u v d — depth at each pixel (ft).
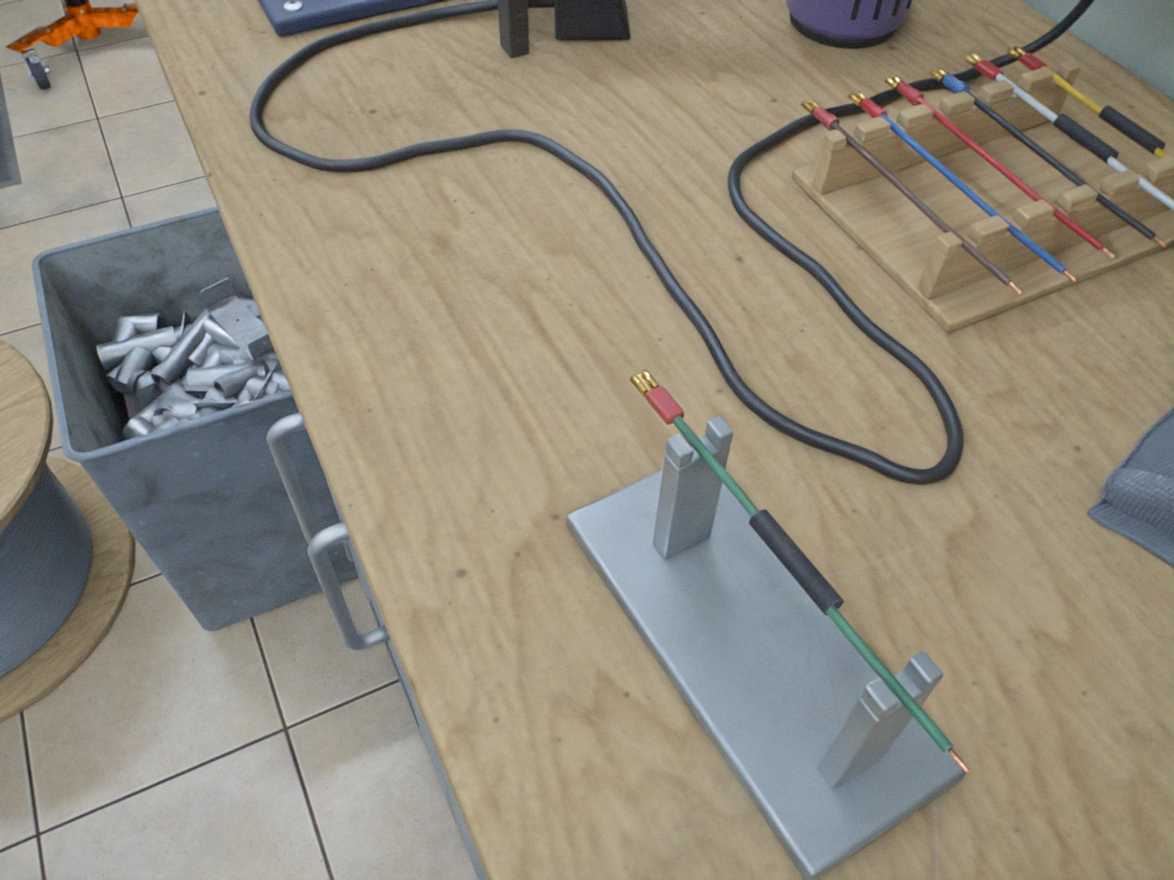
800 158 1.587
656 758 0.959
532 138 1.586
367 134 1.612
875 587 1.084
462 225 1.468
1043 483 1.178
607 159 1.578
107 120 6.691
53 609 4.134
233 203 1.494
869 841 0.899
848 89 1.718
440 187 1.526
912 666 0.791
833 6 1.735
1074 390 1.274
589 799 0.933
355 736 3.983
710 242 1.451
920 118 1.467
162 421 3.727
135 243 3.850
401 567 1.092
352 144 1.594
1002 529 1.135
